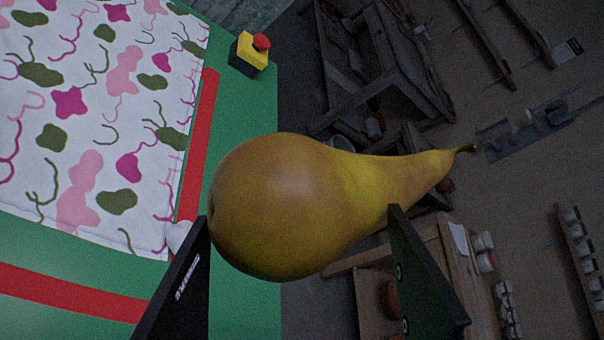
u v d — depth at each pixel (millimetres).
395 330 1742
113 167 424
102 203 392
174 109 545
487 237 1546
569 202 1596
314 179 119
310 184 118
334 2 3501
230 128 626
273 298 525
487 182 2019
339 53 2890
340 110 2231
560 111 1708
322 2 3182
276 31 2782
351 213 127
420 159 173
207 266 137
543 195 1724
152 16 595
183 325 103
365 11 2446
